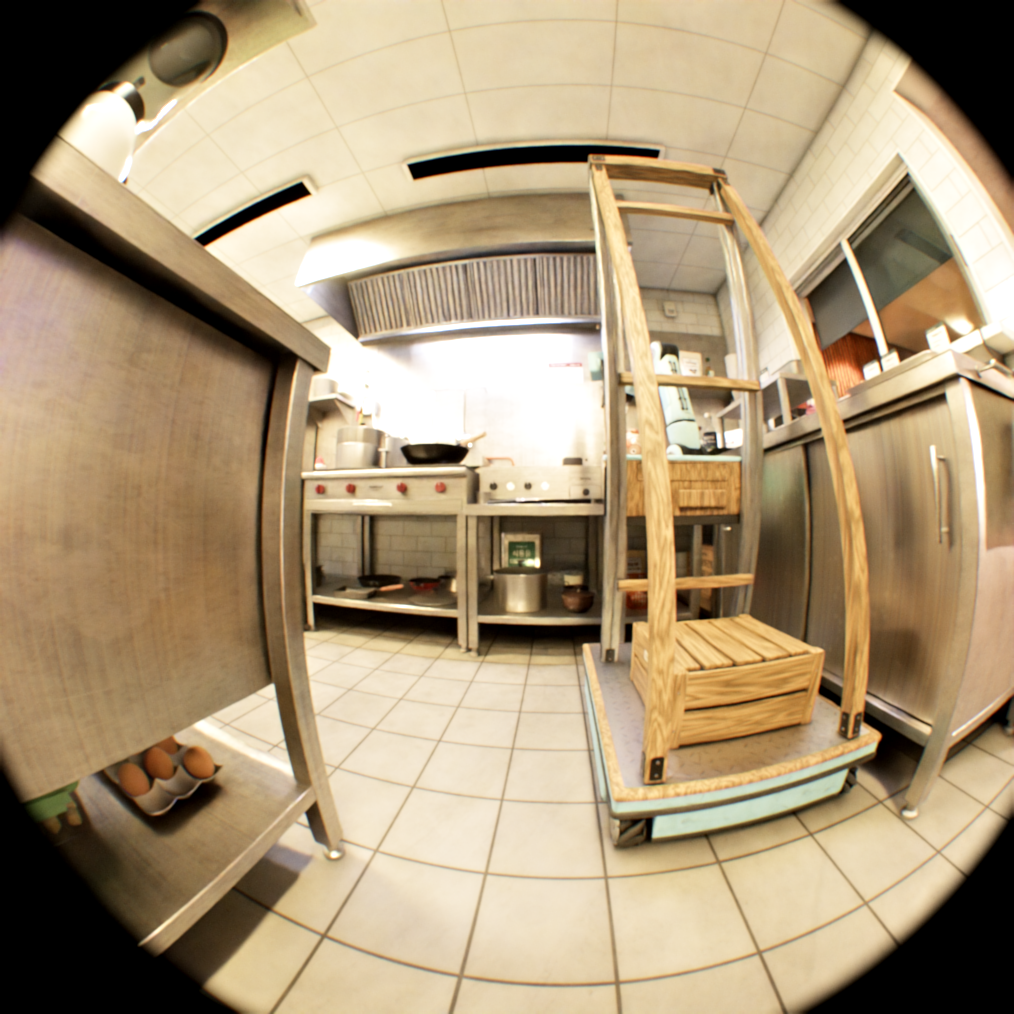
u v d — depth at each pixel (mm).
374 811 498
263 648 377
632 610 1504
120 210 105
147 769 226
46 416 111
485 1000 141
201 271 215
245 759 370
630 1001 124
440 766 681
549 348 2259
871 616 513
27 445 95
